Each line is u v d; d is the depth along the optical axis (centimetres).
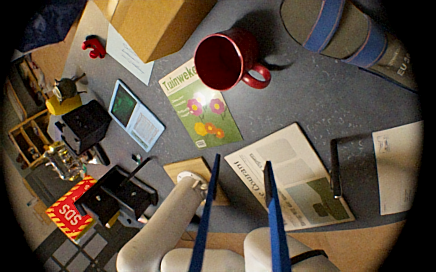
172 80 44.4
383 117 28.4
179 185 55.6
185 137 52.9
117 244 320.2
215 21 33.4
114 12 28.8
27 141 249.7
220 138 46.9
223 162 51.1
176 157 59.5
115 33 44.8
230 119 42.6
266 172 13.6
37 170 235.8
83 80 62.0
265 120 39.1
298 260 21.7
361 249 143.2
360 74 27.2
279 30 29.6
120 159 78.3
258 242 29.3
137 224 114.7
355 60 22.2
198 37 36.4
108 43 47.6
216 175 12.9
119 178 84.5
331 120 32.9
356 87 28.4
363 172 34.7
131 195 75.1
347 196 39.0
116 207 74.8
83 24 48.5
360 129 31.2
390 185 32.8
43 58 220.4
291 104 34.9
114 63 50.7
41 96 268.4
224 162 50.9
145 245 40.3
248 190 52.3
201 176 56.6
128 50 45.7
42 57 220.5
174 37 31.5
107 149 79.5
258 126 40.5
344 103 30.5
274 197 11.6
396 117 27.2
